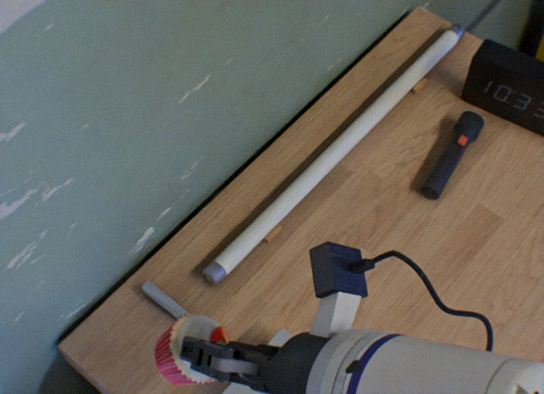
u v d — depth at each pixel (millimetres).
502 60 1177
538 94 1172
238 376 708
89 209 955
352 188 1177
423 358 563
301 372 635
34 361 1053
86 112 848
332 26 1199
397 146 1218
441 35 1318
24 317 975
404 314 1069
